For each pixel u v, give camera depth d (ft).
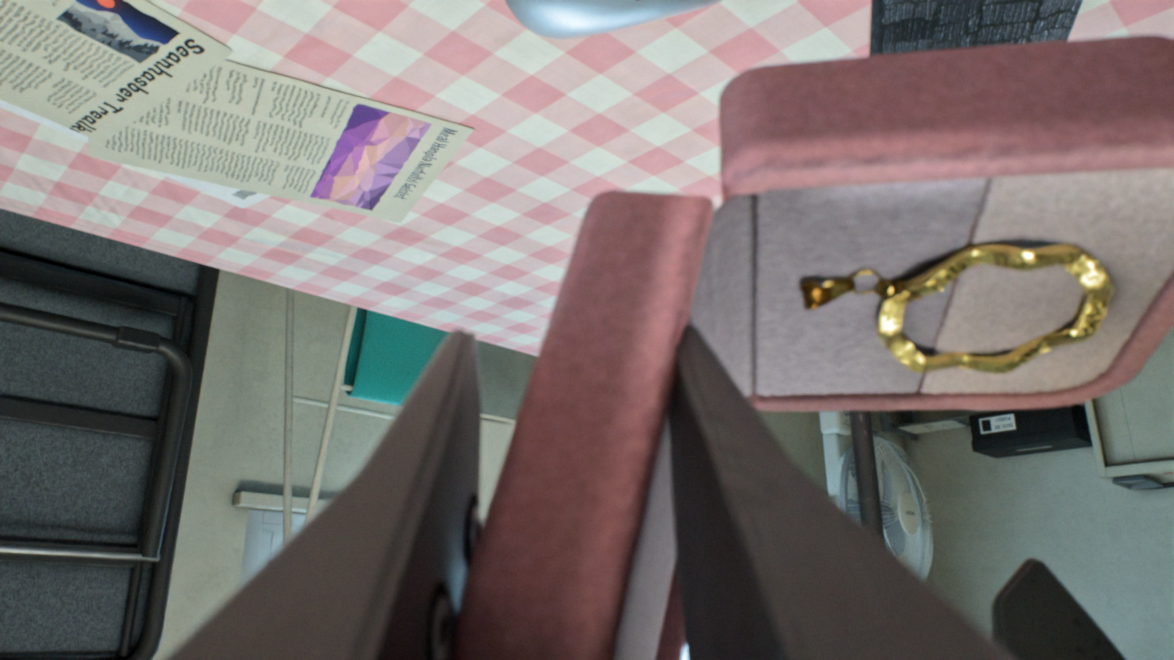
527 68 1.447
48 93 1.513
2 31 1.347
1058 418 8.293
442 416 0.255
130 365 3.493
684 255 0.313
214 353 4.482
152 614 3.255
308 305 4.949
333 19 1.328
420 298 2.533
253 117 1.588
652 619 0.379
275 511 4.537
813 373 0.463
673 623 0.426
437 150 1.707
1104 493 8.515
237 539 4.331
